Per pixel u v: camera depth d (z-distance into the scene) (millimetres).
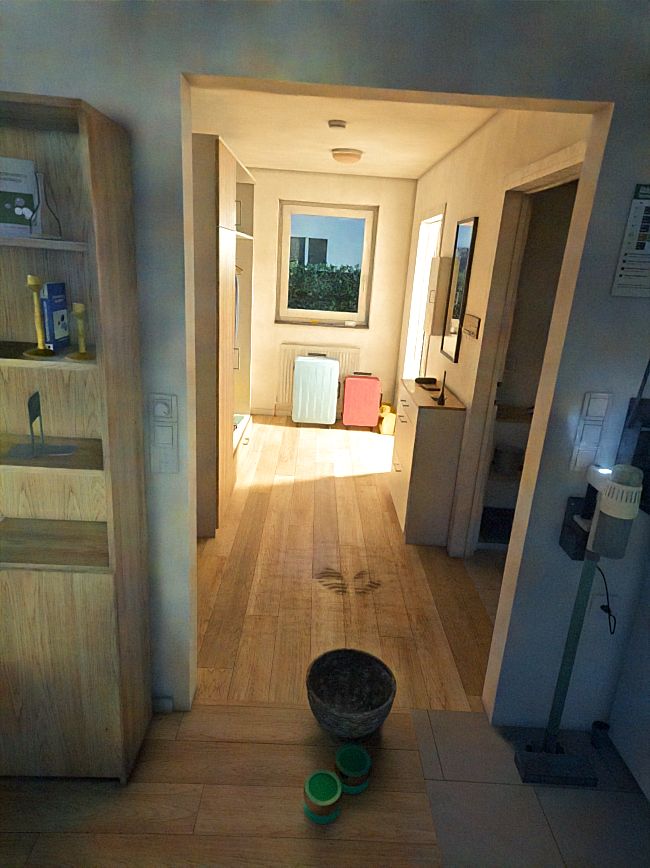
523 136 2531
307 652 2427
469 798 1826
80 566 1547
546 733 1958
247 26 1422
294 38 1430
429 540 3413
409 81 1461
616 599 1941
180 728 2010
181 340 1661
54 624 1579
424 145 3815
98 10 1411
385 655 2442
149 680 1983
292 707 2131
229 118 3432
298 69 1450
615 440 1771
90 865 1569
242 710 2103
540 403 1813
